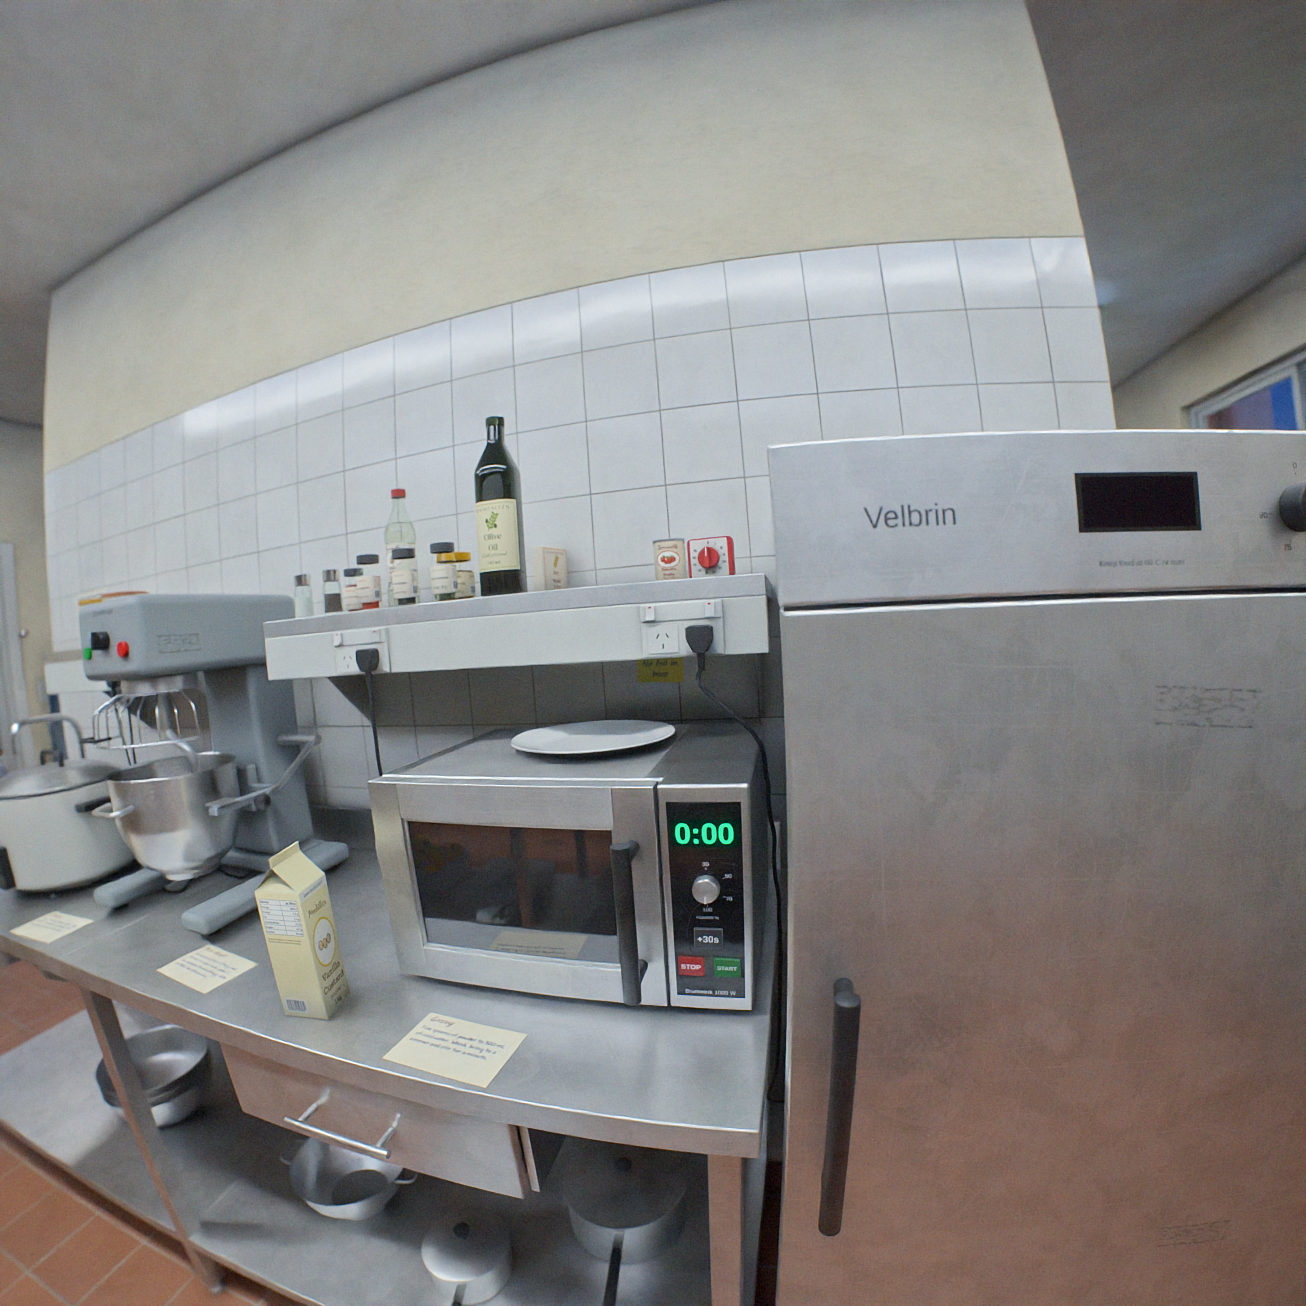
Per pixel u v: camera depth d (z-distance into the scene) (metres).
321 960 0.729
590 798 0.720
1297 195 1.330
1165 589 0.400
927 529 0.443
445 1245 0.888
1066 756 0.433
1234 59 0.933
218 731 1.218
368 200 1.240
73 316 1.554
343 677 1.266
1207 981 0.414
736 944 0.698
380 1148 0.615
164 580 1.514
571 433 1.184
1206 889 0.410
